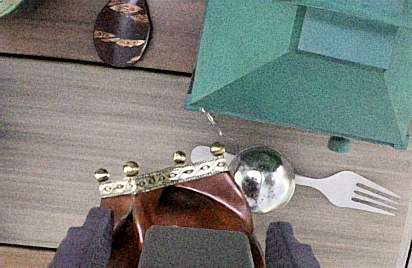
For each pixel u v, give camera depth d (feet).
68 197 1.434
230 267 0.515
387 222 1.598
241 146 1.462
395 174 1.554
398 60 0.785
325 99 0.825
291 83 0.791
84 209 1.451
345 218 1.575
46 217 1.442
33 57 1.341
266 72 0.769
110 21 1.297
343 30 0.691
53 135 1.375
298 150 1.489
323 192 1.523
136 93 1.375
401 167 1.550
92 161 1.413
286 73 0.768
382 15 0.613
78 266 0.706
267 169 1.301
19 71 1.308
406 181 1.566
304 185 1.524
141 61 1.351
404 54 0.799
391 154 1.533
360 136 0.926
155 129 1.413
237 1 0.777
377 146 1.519
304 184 1.499
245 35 0.771
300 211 1.547
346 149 1.177
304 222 1.560
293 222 1.555
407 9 0.751
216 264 0.516
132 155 1.425
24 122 1.352
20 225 1.437
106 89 1.360
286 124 0.911
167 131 1.419
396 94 0.825
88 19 1.296
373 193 1.531
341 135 0.931
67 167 1.408
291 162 1.497
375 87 0.784
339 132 0.918
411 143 1.531
